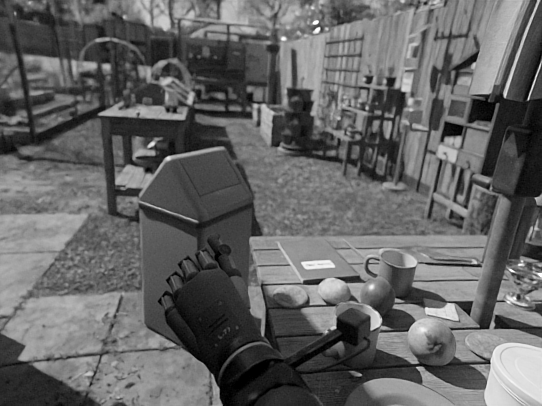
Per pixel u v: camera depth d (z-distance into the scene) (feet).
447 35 12.361
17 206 10.370
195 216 4.888
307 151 18.789
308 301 2.775
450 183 12.031
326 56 23.991
